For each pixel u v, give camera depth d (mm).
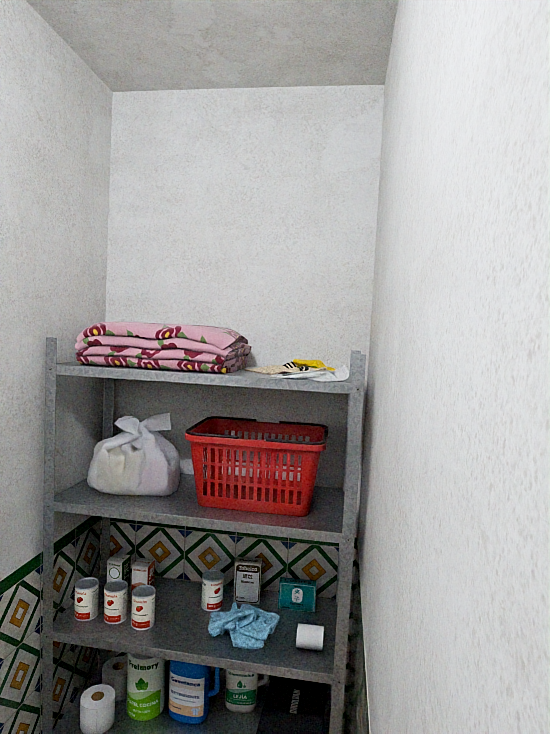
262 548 1769
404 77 948
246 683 1640
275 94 1672
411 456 596
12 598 1356
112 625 1510
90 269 1684
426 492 485
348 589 1313
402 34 1040
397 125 1049
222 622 1486
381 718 720
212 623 1534
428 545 458
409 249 731
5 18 1195
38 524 1465
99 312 1764
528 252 247
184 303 1762
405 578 583
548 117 230
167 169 1743
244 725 1598
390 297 996
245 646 1436
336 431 1706
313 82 1626
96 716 1519
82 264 1630
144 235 1770
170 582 1789
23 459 1378
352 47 1414
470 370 347
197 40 1416
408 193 782
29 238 1348
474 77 380
